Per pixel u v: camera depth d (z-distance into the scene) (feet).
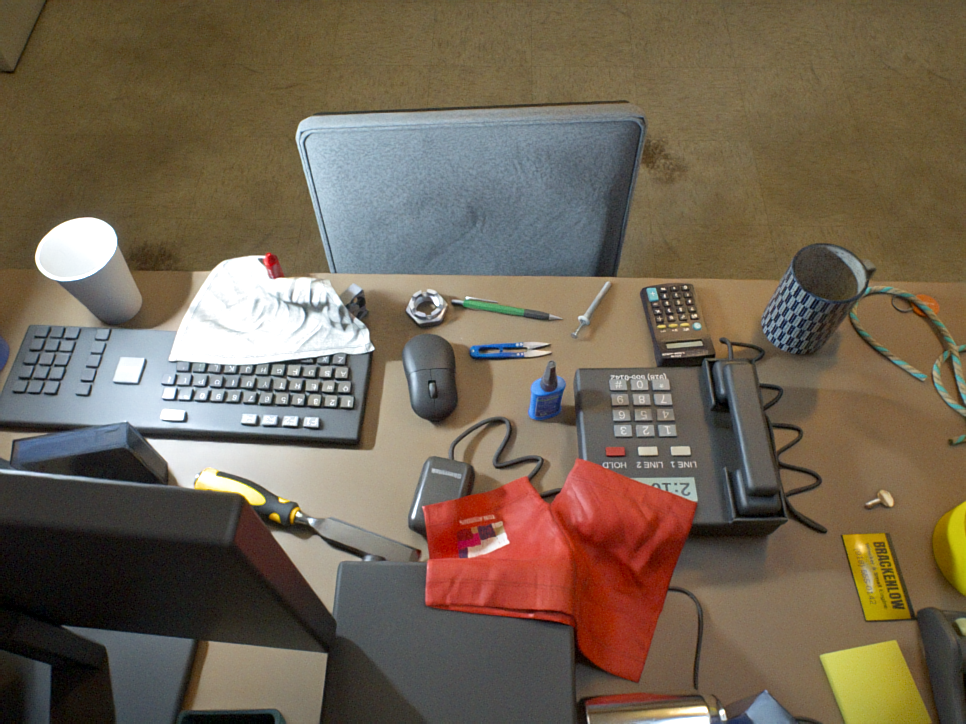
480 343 3.039
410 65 7.469
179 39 7.711
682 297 3.084
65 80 7.433
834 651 2.452
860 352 2.995
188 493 1.262
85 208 6.620
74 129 7.099
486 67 7.439
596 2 7.907
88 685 2.381
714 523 2.531
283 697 2.406
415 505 2.616
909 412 2.864
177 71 7.474
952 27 7.637
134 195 6.685
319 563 2.614
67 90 7.362
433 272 3.595
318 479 2.764
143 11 7.940
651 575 2.533
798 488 2.707
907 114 7.044
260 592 1.503
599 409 2.736
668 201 6.566
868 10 7.784
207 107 7.218
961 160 6.754
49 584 1.647
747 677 2.417
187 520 1.239
